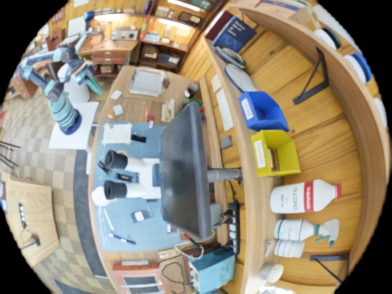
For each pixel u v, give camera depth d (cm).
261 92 26.2
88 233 74.5
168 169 17.1
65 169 81.1
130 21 66.6
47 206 42.2
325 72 9.6
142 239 40.8
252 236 18.7
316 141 21.0
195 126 13.3
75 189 83.4
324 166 18.2
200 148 12.7
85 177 94.8
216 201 63.4
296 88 24.9
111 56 81.8
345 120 10.0
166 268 39.5
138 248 38.2
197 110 14.2
